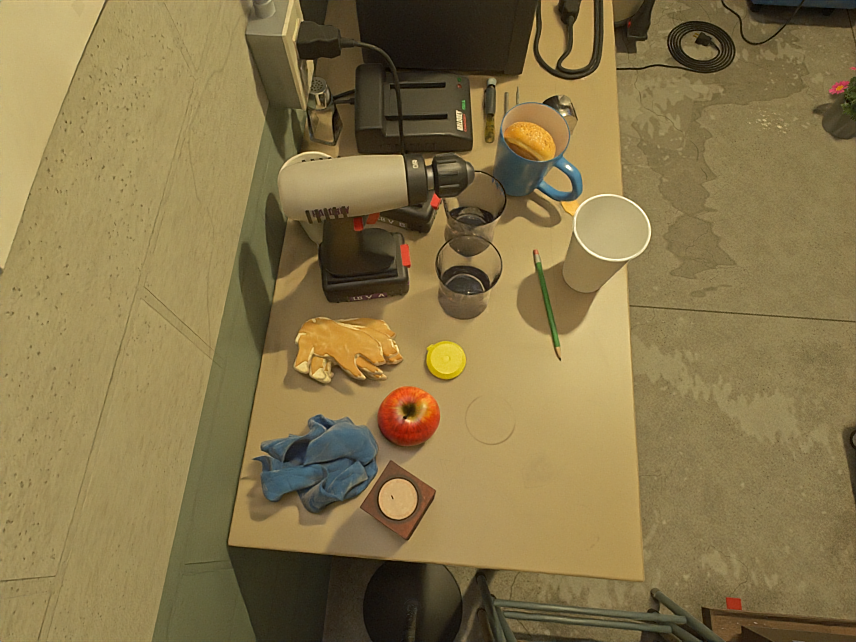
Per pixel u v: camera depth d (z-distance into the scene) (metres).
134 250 0.429
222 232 0.597
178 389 0.521
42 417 0.341
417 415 0.661
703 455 1.581
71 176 0.352
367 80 0.835
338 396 0.733
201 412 0.576
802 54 2.092
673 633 1.267
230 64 0.586
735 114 1.998
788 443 1.591
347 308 0.777
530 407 0.726
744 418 1.617
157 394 0.482
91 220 0.375
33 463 0.336
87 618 0.403
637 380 1.659
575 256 0.710
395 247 0.728
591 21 0.959
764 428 1.606
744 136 1.964
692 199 1.876
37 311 0.330
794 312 1.730
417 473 0.698
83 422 0.382
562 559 0.662
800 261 1.791
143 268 0.444
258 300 0.732
